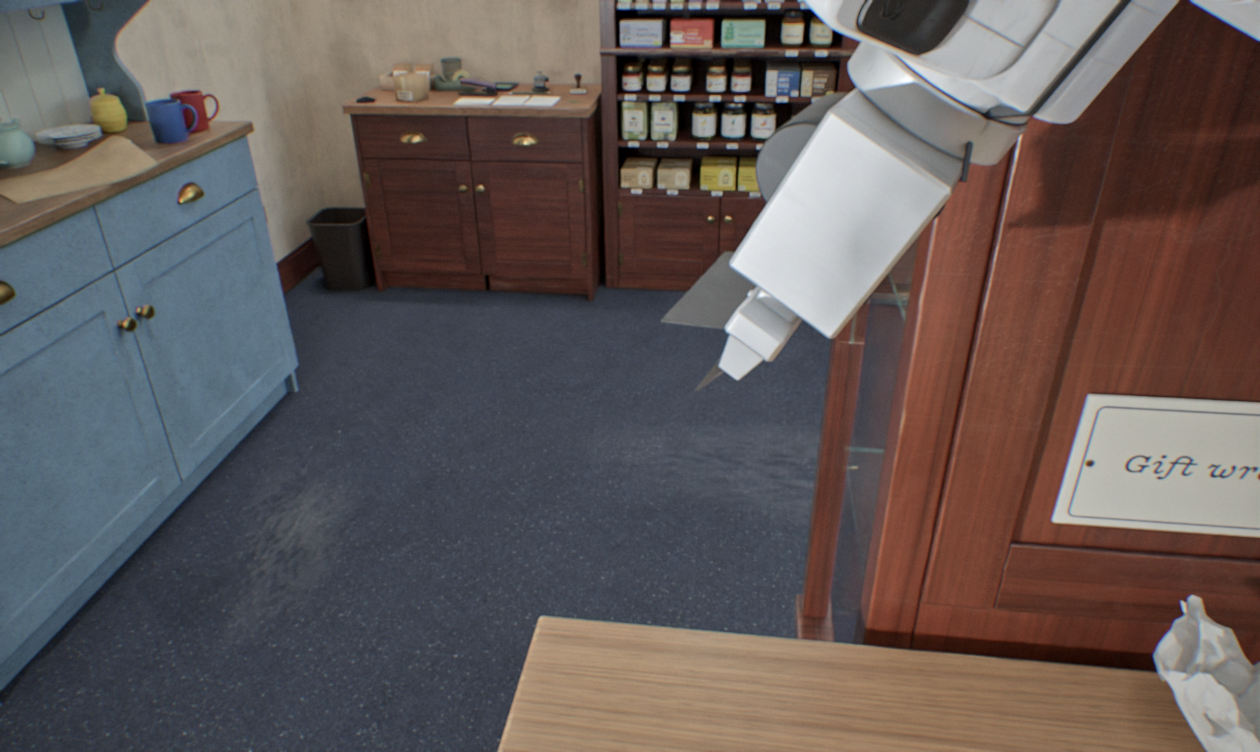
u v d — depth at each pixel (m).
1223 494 0.557
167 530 2.203
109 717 1.695
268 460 2.475
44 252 1.744
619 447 2.504
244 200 2.432
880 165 0.280
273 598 1.980
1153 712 0.581
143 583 2.031
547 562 2.072
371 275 3.608
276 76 3.402
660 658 0.631
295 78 3.545
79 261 1.837
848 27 0.250
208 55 2.969
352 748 1.623
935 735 0.568
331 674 1.781
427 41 3.462
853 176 0.286
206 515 2.255
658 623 1.891
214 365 2.347
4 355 1.662
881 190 0.284
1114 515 0.576
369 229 3.411
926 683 0.606
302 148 3.631
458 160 3.233
